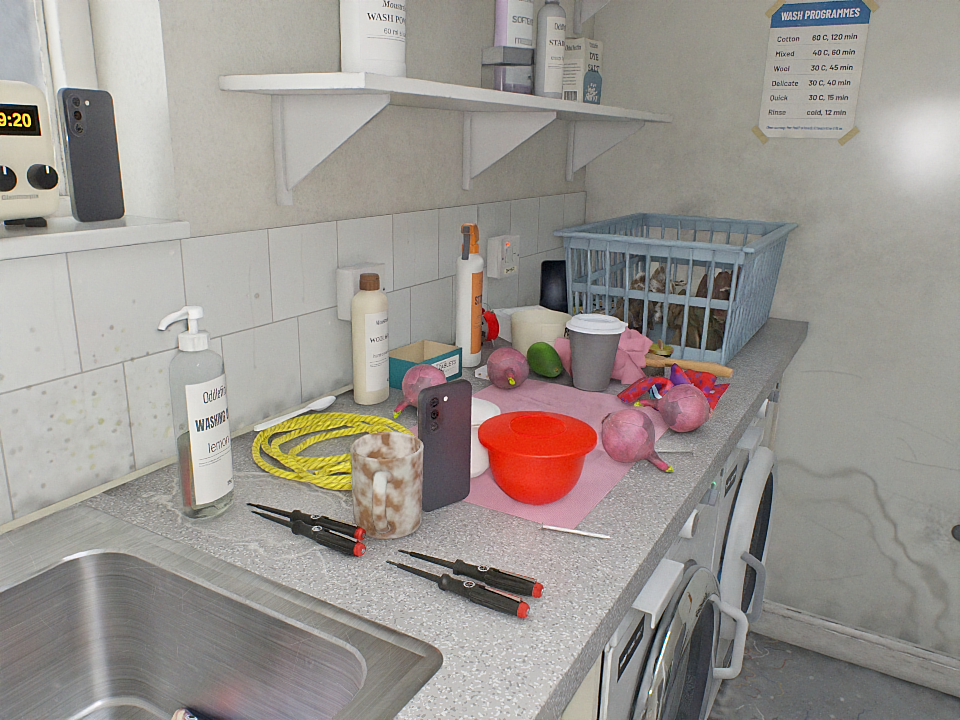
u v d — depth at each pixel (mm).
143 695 802
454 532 829
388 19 942
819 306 1857
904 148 1692
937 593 1874
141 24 904
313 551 784
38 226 843
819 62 1734
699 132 1903
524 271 1821
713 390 1259
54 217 940
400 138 1325
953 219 1677
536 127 1425
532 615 688
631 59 1944
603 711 947
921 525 1856
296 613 678
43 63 928
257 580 724
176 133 930
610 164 2036
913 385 1793
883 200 1736
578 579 746
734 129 1860
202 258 984
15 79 907
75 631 772
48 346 823
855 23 1682
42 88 936
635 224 1918
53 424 842
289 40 1066
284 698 689
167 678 776
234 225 1032
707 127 1890
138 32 910
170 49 904
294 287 1141
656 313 1789
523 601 708
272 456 1014
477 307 1405
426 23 1338
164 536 800
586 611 695
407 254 1385
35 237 776
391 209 1334
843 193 1773
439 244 1474
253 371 1095
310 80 897
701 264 1916
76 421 865
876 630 1969
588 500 908
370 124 1248
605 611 696
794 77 1766
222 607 712
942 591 1867
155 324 937
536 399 1258
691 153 1924
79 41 937
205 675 743
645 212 2018
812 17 1720
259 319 1089
